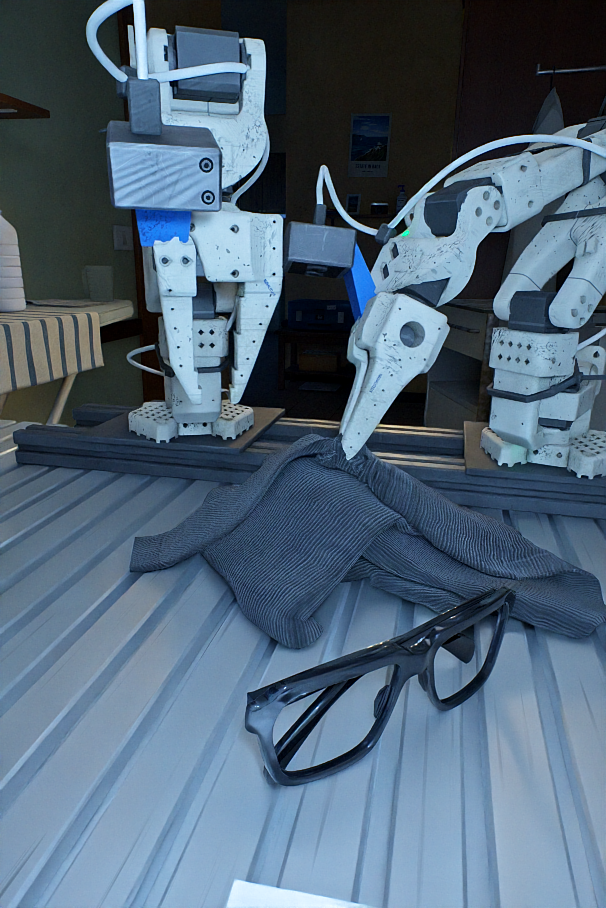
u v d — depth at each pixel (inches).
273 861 8.63
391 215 182.26
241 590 13.34
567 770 10.11
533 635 13.82
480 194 14.12
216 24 111.52
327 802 8.97
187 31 11.55
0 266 50.39
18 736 10.11
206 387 19.64
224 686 11.29
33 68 67.70
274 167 316.08
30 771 9.86
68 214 75.12
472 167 15.81
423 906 7.61
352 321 184.12
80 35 74.98
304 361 193.42
